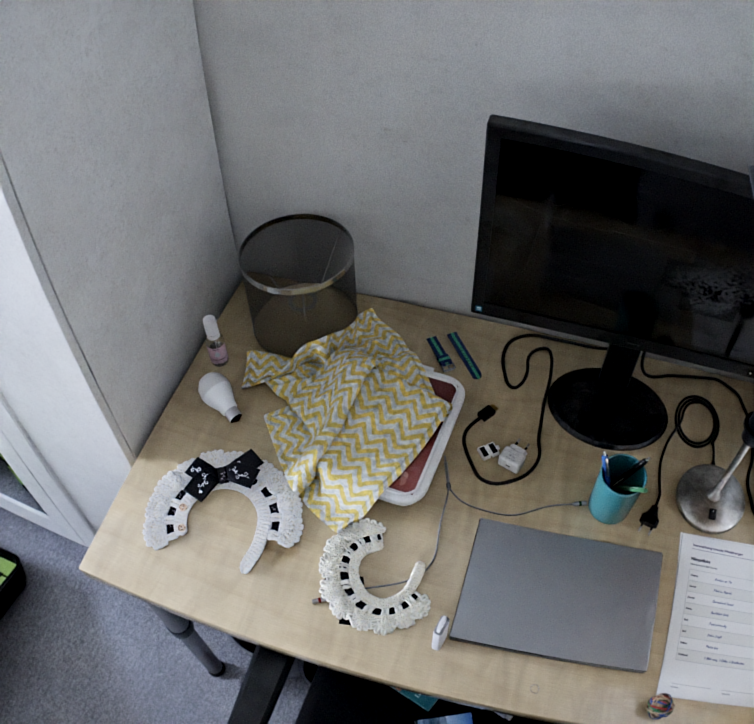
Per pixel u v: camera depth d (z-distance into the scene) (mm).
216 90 1222
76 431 1258
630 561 1073
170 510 1171
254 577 1096
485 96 1080
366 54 1085
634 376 1339
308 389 1297
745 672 938
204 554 1122
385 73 1103
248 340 1420
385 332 1418
